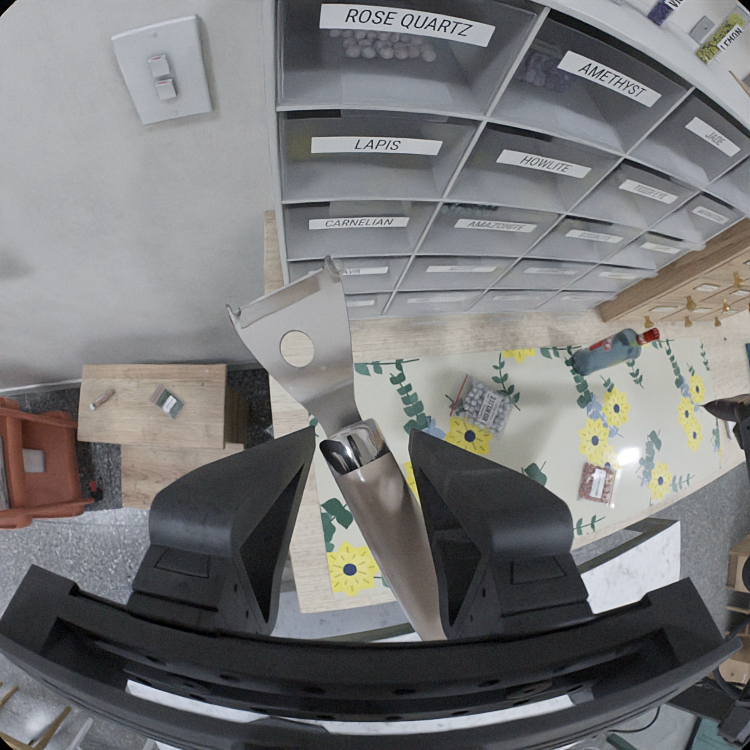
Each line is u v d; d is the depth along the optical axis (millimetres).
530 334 503
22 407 1107
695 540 1503
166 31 174
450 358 474
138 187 362
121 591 1057
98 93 211
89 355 901
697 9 128
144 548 1117
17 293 479
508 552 68
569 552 69
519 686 54
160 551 64
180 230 476
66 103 202
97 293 583
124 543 1104
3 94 146
